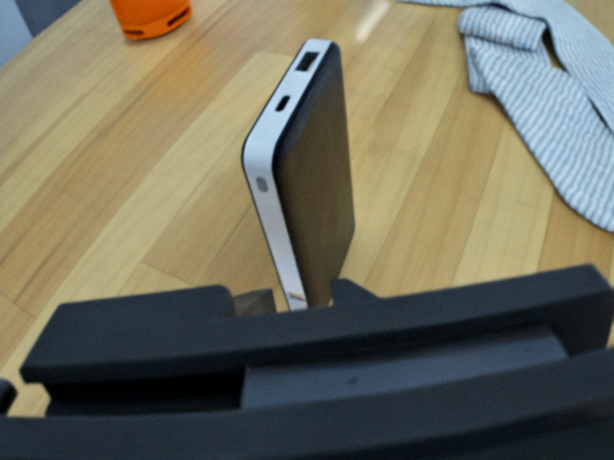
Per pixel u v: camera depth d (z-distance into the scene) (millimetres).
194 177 314
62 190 326
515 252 250
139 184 317
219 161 320
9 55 1796
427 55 364
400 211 276
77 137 360
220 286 74
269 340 61
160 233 289
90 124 368
